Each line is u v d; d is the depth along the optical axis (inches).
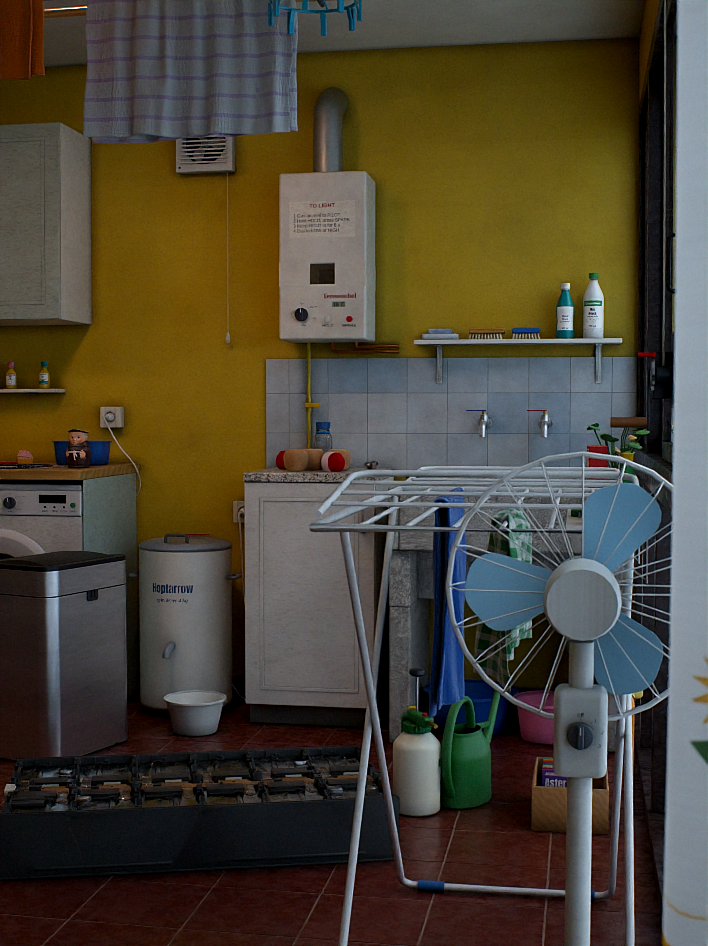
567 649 180.75
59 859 119.64
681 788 24.13
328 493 174.58
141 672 185.82
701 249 23.48
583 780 67.04
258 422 194.49
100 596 164.22
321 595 175.42
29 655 157.42
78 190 192.40
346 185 181.64
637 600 183.88
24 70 116.82
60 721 157.94
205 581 182.11
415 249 189.08
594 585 64.16
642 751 158.07
